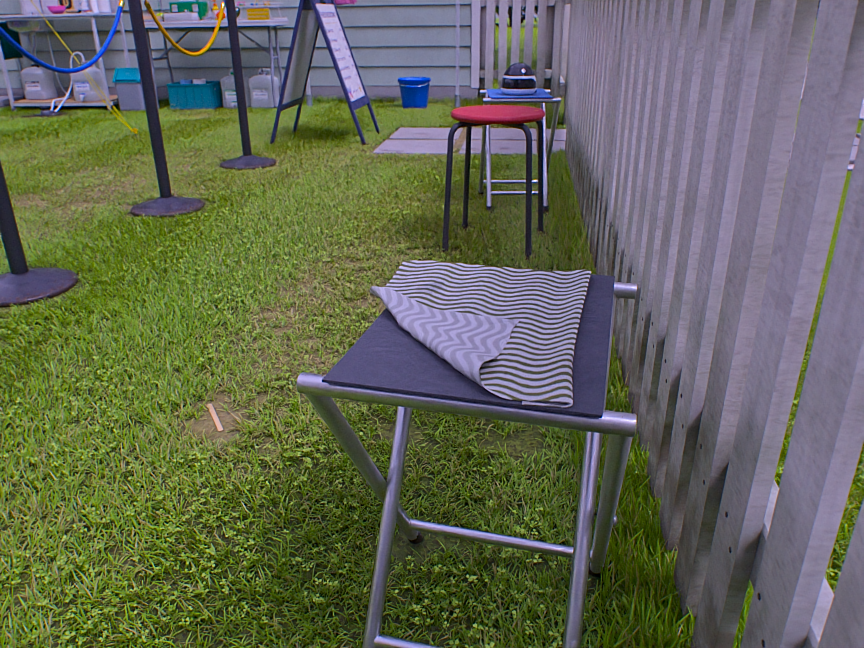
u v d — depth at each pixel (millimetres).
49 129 4982
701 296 841
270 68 6227
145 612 912
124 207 2947
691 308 887
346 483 1169
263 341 1690
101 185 3344
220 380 1515
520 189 3116
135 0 2564
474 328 698
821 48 523
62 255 2310
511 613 929
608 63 1912
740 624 845
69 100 6078
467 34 5898
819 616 556
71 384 1497
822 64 520
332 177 3348
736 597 693
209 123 5203
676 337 963
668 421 1014
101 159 3943
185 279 2066
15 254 2007
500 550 1037
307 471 1188
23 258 2029
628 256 1413
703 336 830
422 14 5877
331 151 4078
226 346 1678
